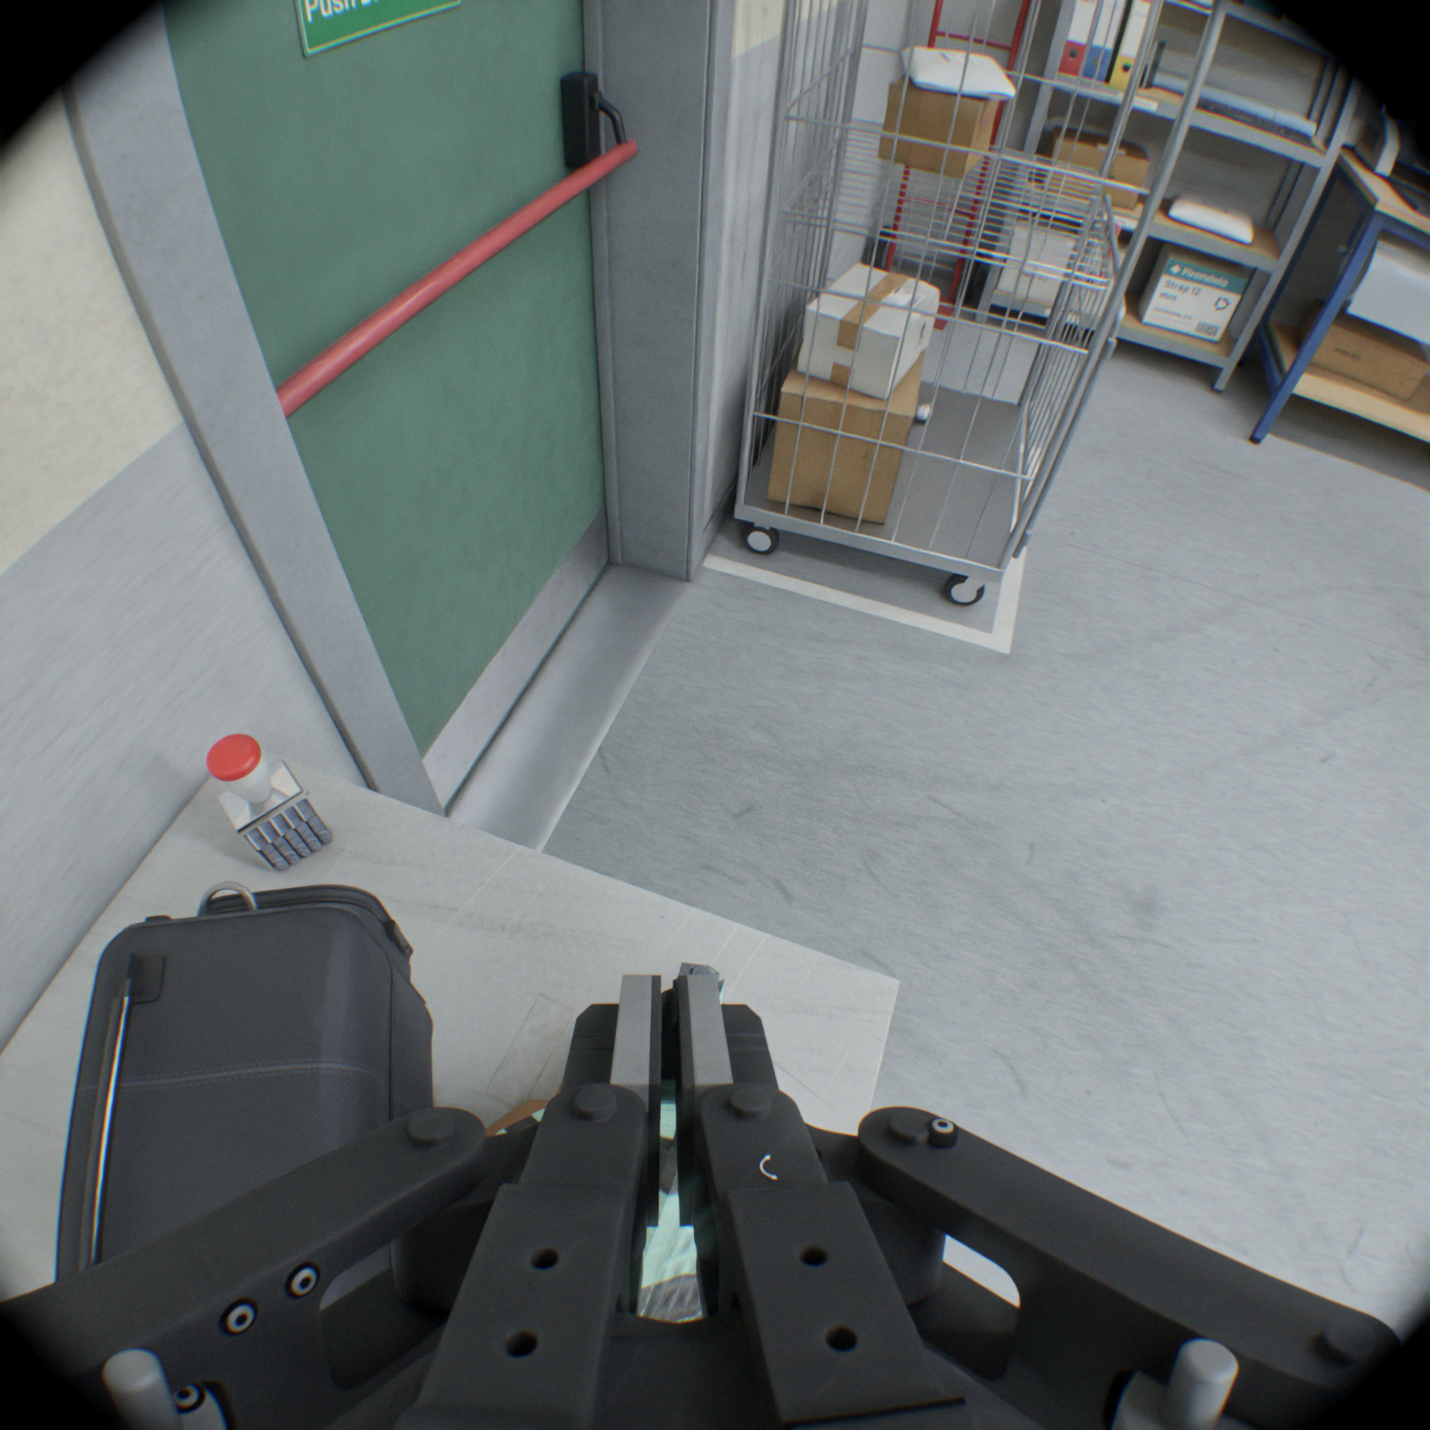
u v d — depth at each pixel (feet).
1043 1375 0.233
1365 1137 4.241
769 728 5.828
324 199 2.665
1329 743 6.045
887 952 4.857
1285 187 8.196
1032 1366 0.236
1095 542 7.331
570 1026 1.797
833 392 5.773
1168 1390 0.191
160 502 1.758
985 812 5.495
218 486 1.890
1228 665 6.486
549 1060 1.750
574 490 5.630
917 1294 0.284
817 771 5.624
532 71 3.502
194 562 1.916
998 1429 0.174
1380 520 7.993
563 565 5.845
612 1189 0.262
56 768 1.689
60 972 1.773
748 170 4.920
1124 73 7.253
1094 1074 4.462
